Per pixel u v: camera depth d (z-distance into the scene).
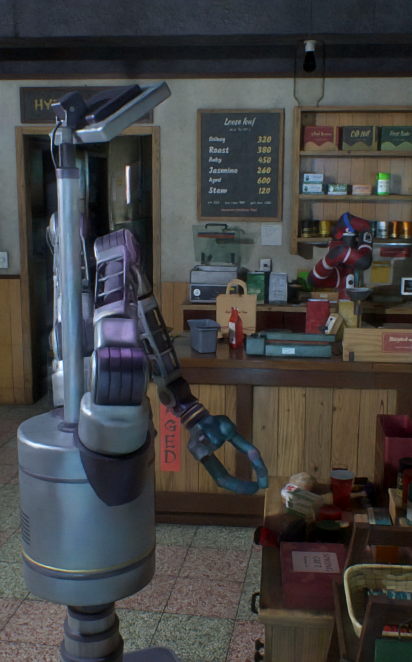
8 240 5.961
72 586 1.917
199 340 3.916
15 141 5.802
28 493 1.930
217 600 3.327
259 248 5.794
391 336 3.730
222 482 2.202
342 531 2.251
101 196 10.284
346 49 5.472
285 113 5.595
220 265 5.790
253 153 5.657
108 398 1.773
